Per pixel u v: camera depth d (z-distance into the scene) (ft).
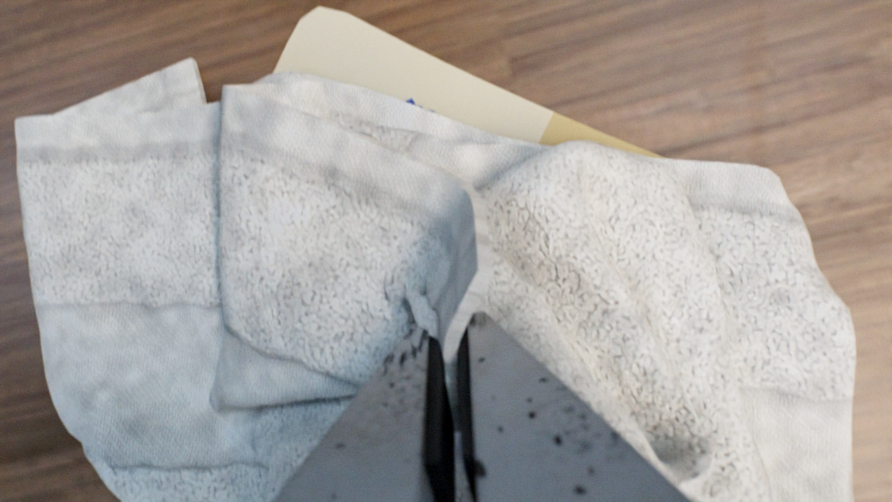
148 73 0.502
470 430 0.248
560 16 0.459
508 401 0.254
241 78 0.491
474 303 0.282
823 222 0.428
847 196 0.427
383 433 0.252
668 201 0.384
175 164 0.463
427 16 0.473
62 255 0.463
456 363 0.306
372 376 0.293
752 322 0.383
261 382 0.379
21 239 0.511
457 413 0.299
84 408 0.428
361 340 0.367
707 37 0.444
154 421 0.429
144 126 0.470
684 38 0.446
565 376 0.334
